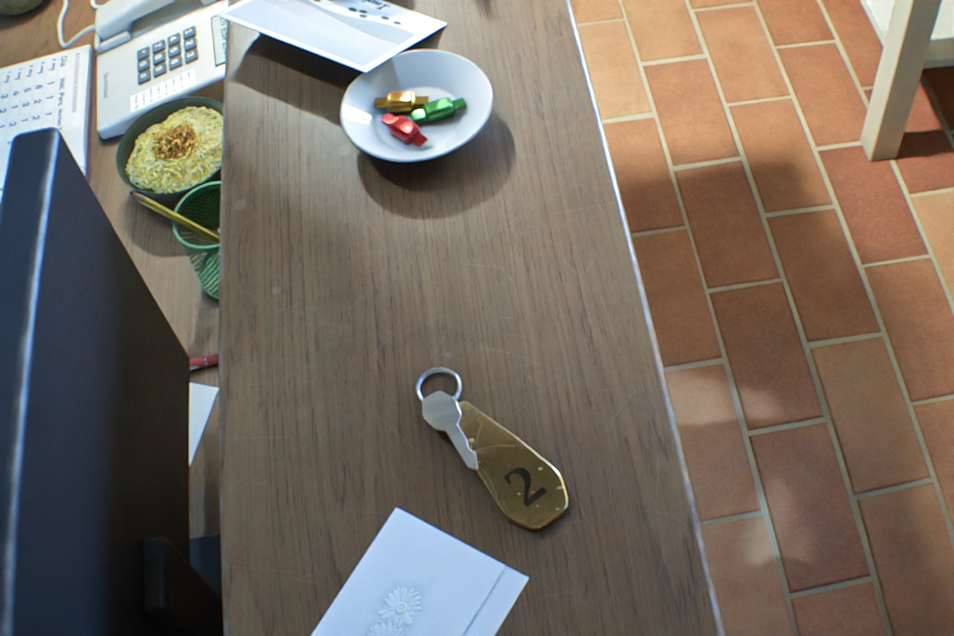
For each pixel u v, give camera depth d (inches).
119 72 50.08
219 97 48.84
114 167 48.34
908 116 79.11
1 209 26.69
